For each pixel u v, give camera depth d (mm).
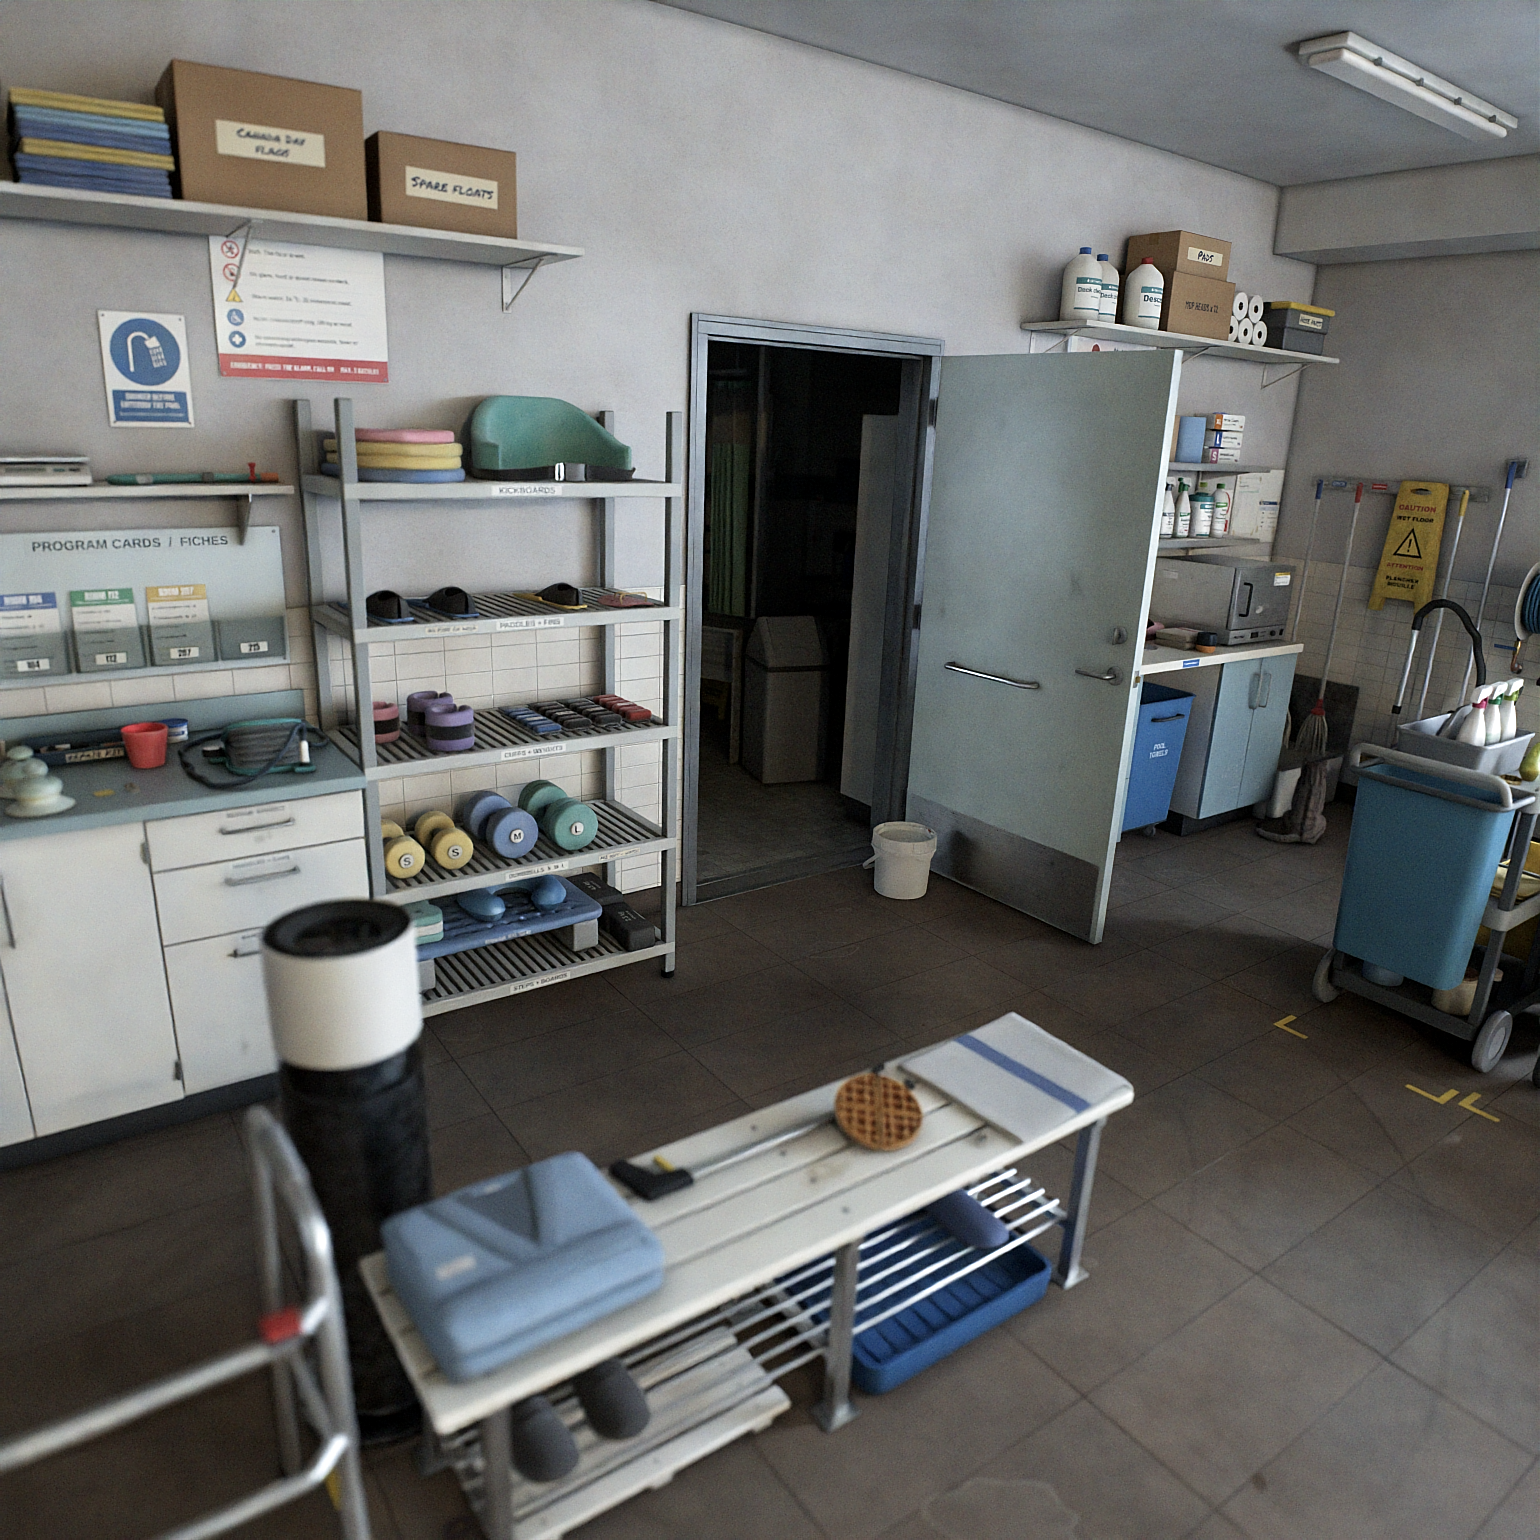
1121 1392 2110
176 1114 2791
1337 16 3073
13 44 2424
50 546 2733
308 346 2962
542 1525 1769
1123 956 3951
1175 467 4766
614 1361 1880
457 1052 3188
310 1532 1769
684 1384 2056
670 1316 1675
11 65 2433
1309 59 3296
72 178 2303
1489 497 5007
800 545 9269
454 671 3460
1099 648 3791
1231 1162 2819
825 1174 2009
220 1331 2163
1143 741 4791
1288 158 4637
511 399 3224
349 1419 1364
